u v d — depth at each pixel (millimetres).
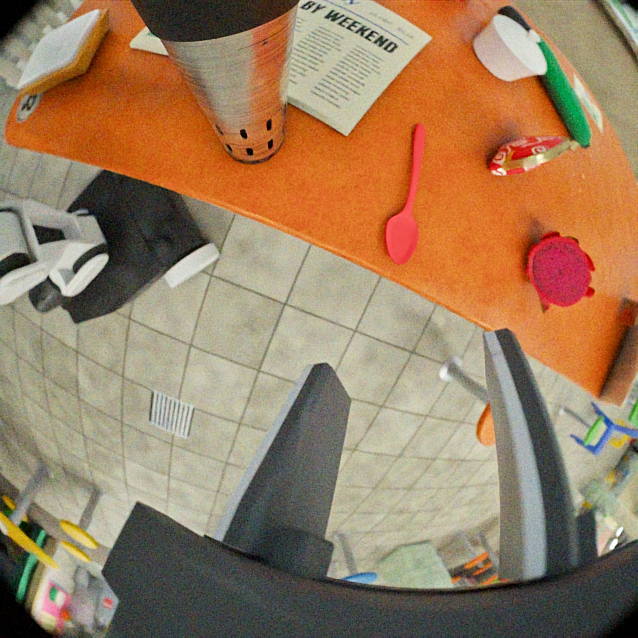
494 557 1841
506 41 140
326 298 1030
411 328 1138
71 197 683
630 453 5780
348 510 1444
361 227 239
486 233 265
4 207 199
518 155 191
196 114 178
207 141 189
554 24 317
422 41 180
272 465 51
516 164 195
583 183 280
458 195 247
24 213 258
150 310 903
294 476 53
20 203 243
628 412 3231
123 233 662
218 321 973
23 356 765
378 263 251
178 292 912
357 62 182
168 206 659
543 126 240
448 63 199
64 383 873
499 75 202
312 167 215
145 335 923
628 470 5478
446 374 1244
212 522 1292
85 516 822
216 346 997
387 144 220
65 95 117
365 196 231
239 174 205
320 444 66
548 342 341
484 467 1642
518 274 290
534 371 1441
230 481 1202
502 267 281
